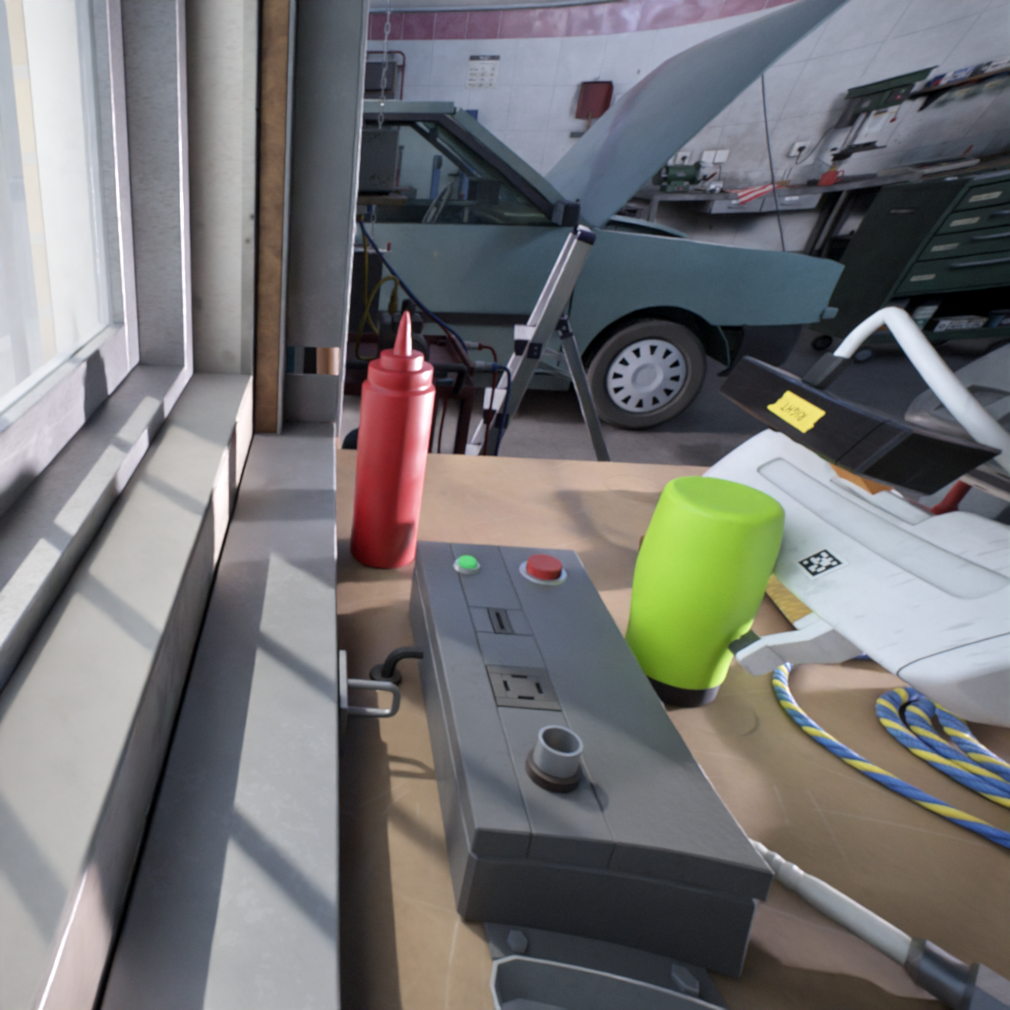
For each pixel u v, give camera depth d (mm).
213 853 314
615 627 440
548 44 5850
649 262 3217
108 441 523
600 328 3349
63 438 502
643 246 3201
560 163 4347
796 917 353
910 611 378
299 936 281
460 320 3404
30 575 362
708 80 3264
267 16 612
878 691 489
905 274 4339
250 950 276
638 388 3451
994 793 423
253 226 673
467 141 3210
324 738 375
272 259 692
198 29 613
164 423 602
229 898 295
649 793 328
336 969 270
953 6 5681
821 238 6198
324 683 412
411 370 555
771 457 494
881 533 413
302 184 699
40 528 406
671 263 3207
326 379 774
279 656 434
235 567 523
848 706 474
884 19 5694
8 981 203
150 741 332
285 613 473
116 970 269
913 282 4349
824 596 407
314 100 669
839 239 6134
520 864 317
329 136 679
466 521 694
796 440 395
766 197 5994
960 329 4532
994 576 374
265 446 731
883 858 385
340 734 409
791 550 438
